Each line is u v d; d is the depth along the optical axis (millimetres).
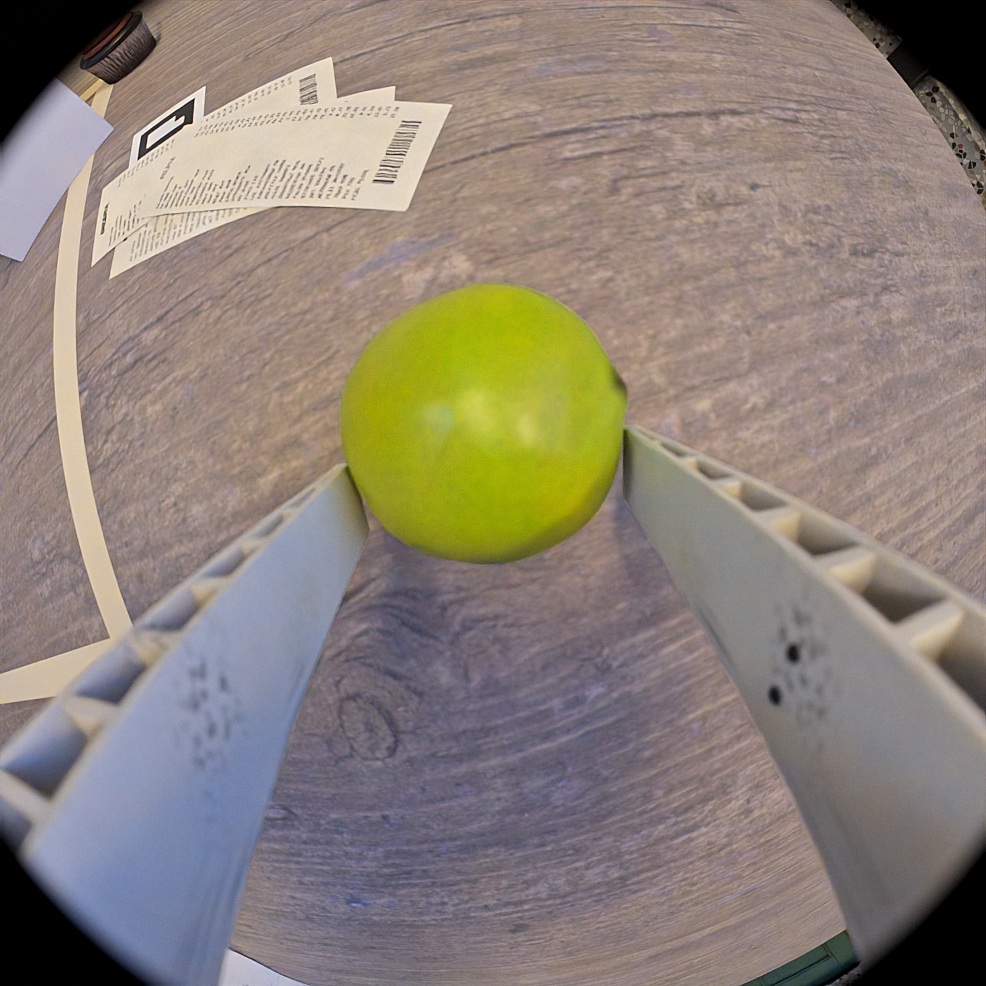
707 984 157
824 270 129
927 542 134
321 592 75
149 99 126
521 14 123
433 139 129
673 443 81
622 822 144
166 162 128
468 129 129
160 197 130
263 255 133
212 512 139
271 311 134
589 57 124
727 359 132
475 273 133
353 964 157
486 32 124
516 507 74
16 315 136
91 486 139
